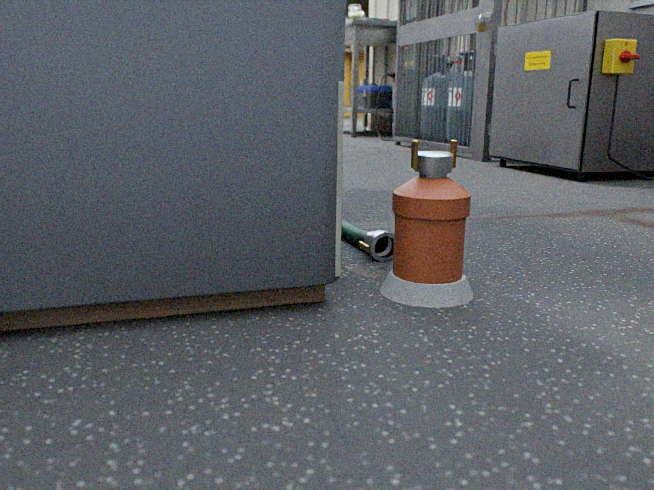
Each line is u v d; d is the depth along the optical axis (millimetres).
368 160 2958
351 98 4633
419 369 682
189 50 716
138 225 745
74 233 724
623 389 639
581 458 514
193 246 773
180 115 730
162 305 829
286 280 824
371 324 816
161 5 694
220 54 728
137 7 687
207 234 775
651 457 516
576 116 2224
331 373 669
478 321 832
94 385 633
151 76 709
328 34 765
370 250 1117
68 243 724
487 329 803
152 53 704
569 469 499
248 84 746
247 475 486
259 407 594
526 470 497
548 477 488
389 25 4530
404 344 751
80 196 716
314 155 795
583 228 1449
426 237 882
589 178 2393
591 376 669
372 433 550
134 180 731
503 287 984
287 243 812
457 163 2878
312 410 589
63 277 732
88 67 686
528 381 656
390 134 5116
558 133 2324
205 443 531
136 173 730
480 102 2940
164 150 734
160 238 757
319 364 692
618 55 2110
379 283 997
